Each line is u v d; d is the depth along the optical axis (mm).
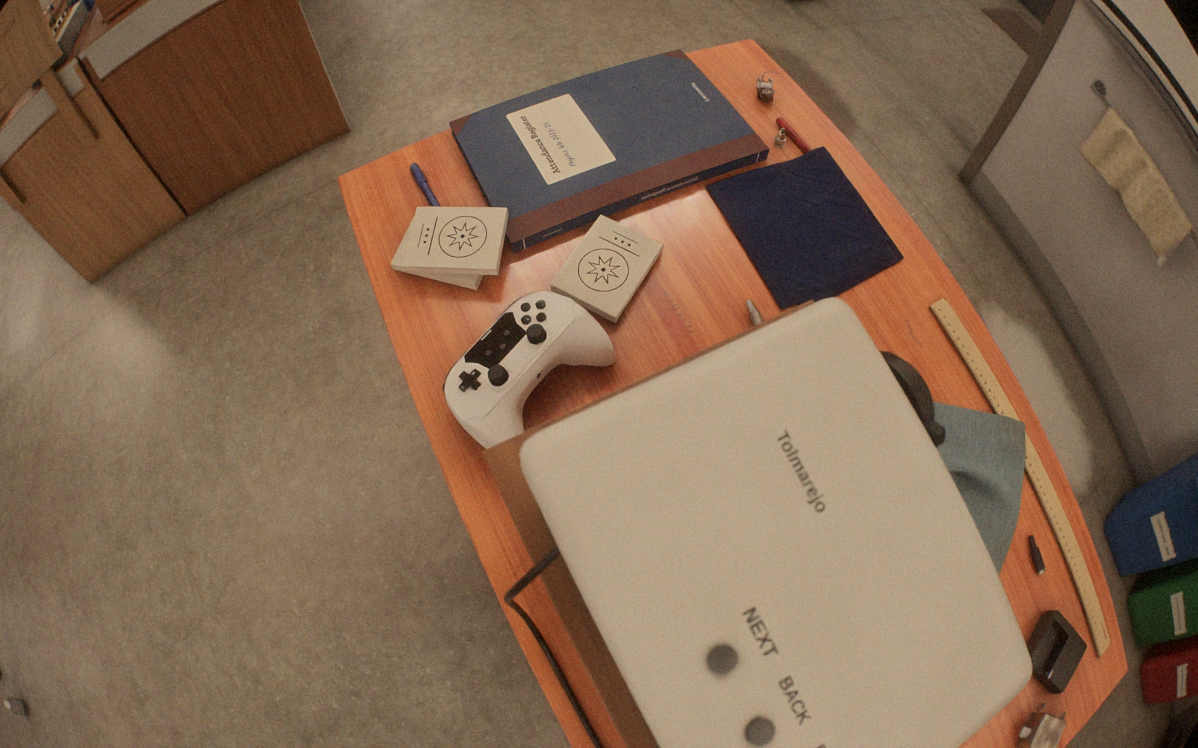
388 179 718
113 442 1393
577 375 623
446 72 1824
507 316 602
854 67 1842
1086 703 465
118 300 1560
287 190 1668
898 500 328
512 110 728
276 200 1657
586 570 322
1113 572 1208
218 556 1291
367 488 1354
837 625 305
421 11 1970
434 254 638
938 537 319
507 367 574
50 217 1261
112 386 1455
